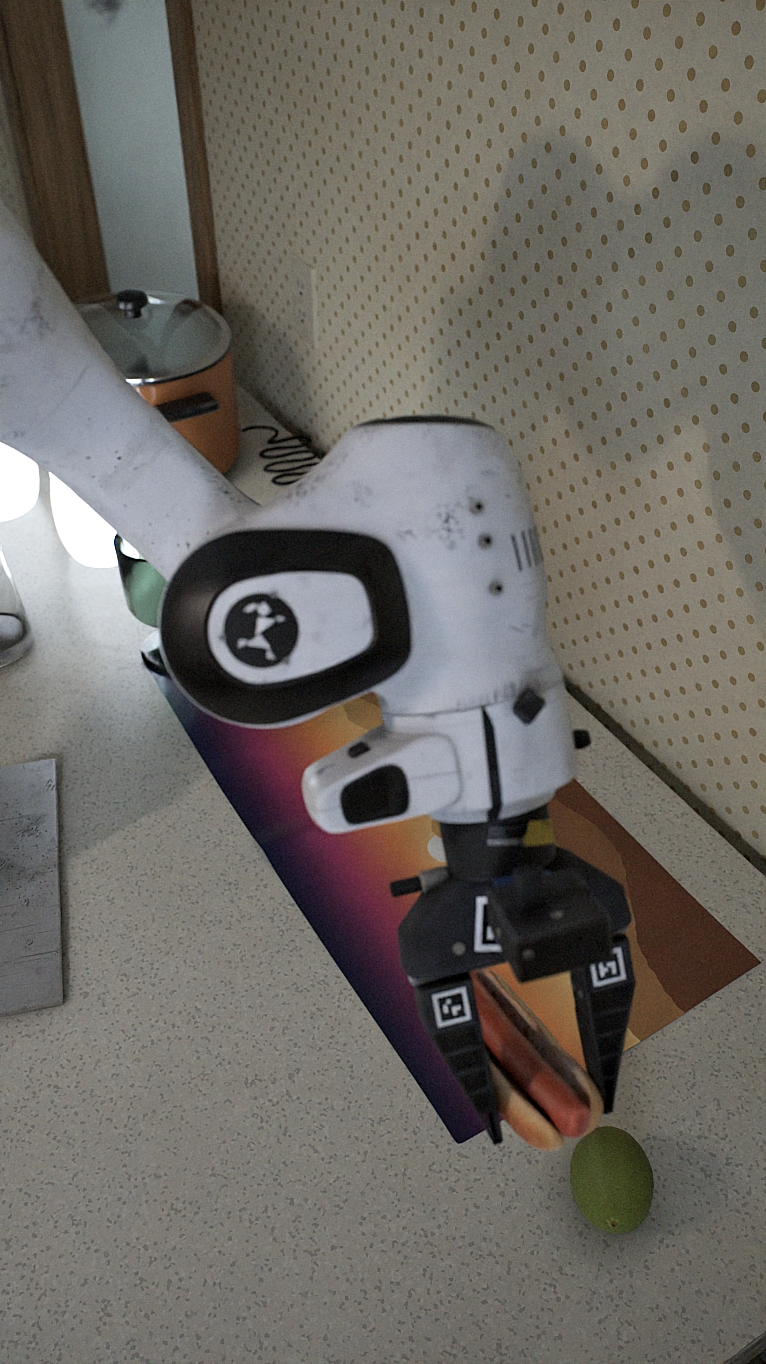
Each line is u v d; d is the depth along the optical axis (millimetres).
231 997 927
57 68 2432
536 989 930
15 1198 802
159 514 580
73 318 530
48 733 1166
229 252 1694
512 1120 541
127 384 569
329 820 489
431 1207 796
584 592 1174
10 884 1005
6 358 501
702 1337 732
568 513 1150
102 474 571
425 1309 746
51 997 917
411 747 488
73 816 1079
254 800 1092
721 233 847
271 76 1385
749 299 845
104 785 1109
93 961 954
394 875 1022
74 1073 875
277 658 467
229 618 466
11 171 2699
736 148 807
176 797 1097
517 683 486
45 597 1344
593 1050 545
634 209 918
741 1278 760
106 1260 770
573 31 909
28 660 1256
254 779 1114
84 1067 879
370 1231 784
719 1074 873
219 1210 795
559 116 958
